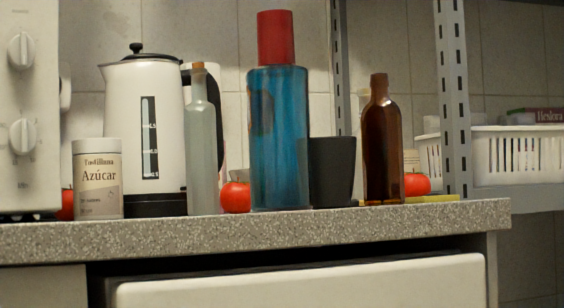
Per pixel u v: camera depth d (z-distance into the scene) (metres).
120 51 1.719
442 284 1.271
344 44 1.912
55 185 1.213
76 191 1.298
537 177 1.643
